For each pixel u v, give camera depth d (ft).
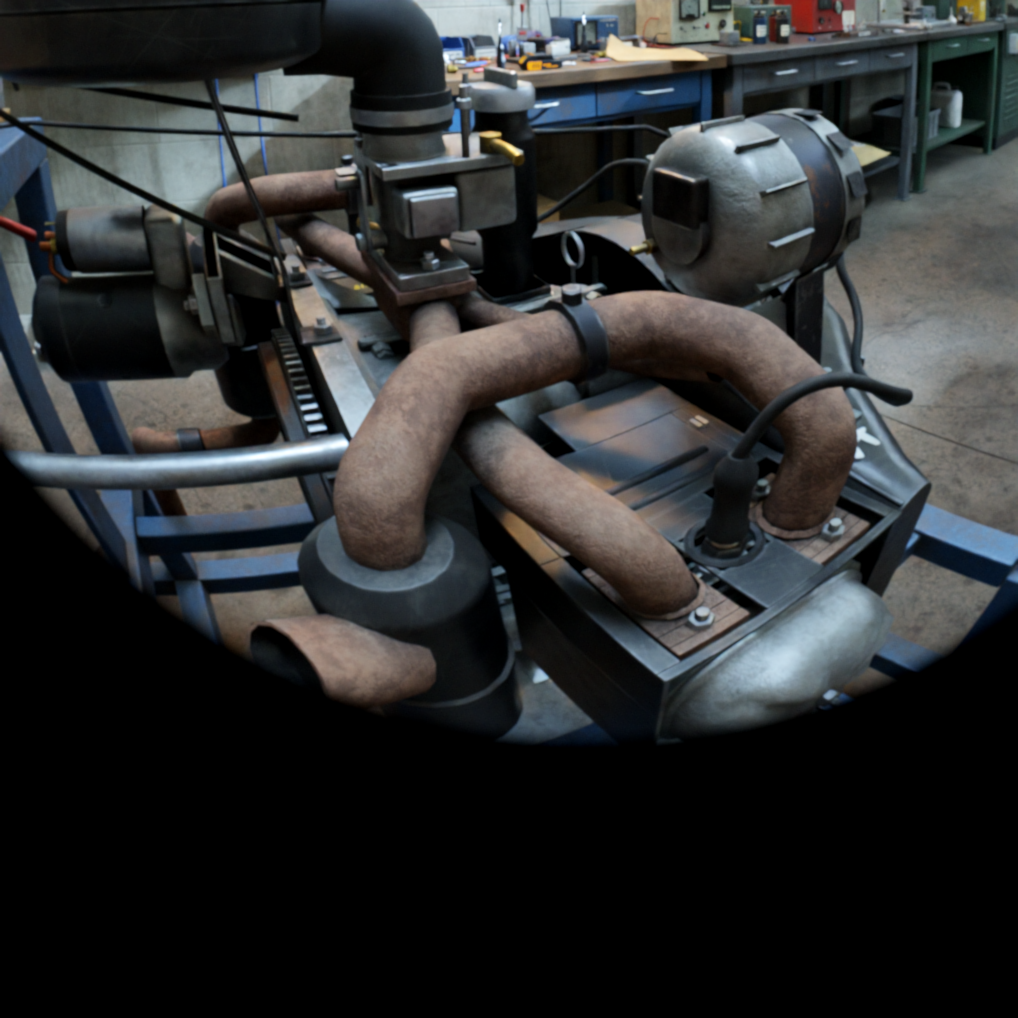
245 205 1.674
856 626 0.624
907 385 5.028
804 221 1.136
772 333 0.963
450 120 1.397
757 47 8.522
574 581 0.727
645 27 9.446
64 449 1.174
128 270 1.199
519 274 1.659
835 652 0.581
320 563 0.584
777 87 8.440
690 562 0.836
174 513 1.706
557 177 9.249
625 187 9.917
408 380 0.797
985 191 10.391
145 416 4.050
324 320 1.147
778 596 0.652
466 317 1.325
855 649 0.586
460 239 2.047
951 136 11.961
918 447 4.042
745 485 0.766
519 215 1.638
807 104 12.279
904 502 0.828
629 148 9.697
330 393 1.002
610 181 9.393
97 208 1.201
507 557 0.872
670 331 0.997
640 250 1.256
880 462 0.942
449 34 8.306
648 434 1.155
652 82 7.218
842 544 0.763
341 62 1.263
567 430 1.176
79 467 0.600
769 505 0.862
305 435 1.043
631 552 0.633
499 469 0.755
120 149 5.979
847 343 1.362
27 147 1.637
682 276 1.217
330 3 1.240
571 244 2.106
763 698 0.511
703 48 8.545
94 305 1.082
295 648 0.464
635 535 0.654
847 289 1.379
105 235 1.156
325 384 1.039
